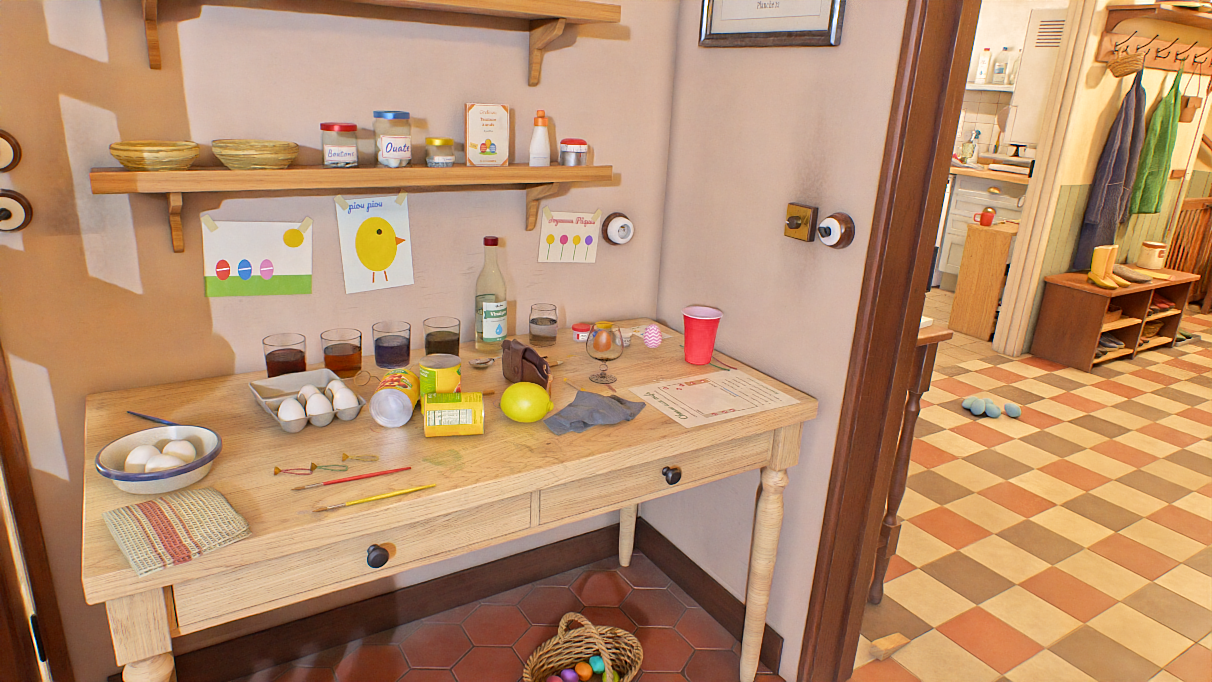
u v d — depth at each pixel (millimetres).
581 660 1874
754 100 1704
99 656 1604
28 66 1256
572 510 1380
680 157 1952
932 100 1404
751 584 1759
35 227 1326
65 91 1292
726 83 1773
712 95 1819
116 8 1295
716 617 2058
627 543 2243
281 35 1440
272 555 1060
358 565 1180
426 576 1987
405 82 1587
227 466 1217
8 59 1240
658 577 2233
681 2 1870
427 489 1184
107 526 1038
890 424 1624
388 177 1455
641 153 1949
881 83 1422
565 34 1743
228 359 1565
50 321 1380
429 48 1592
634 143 1929
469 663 1867
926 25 1336
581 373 1683
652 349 1858
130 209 1394
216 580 1067
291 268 1575
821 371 1641
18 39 1239
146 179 1246
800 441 1642
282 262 1562
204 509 1058
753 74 1696
